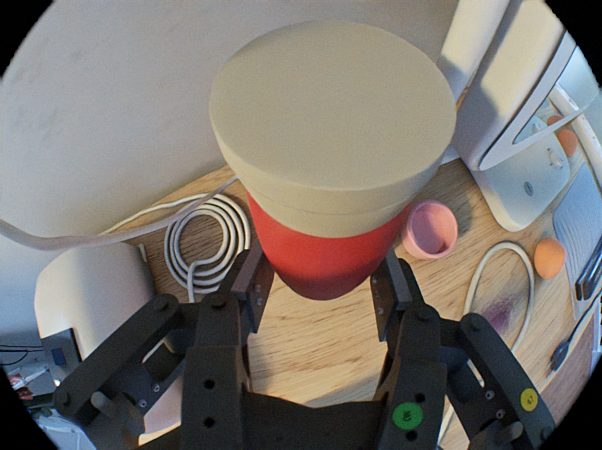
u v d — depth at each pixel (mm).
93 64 85
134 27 81
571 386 456
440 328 56
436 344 51
